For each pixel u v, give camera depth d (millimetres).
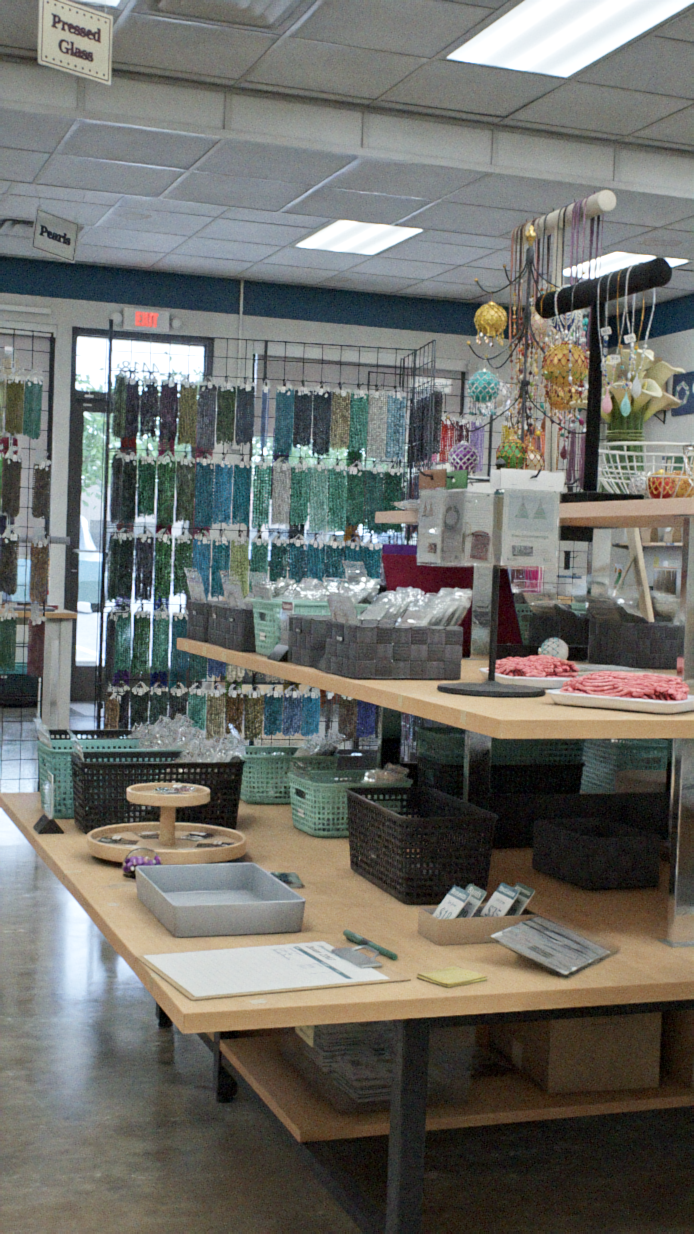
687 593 2588
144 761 3360
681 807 2419
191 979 2113
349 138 6835
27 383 6074
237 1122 2990
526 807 3212
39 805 3525
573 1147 2927
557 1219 2600
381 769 3396
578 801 3252
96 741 3534
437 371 11854
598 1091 2853
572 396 3115
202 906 2360
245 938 2369
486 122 7020
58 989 3848
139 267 10910
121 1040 3465
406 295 11659
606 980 2205
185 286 11119
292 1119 2652
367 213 8005
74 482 11035
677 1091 2870
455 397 11907
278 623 3180
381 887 2752
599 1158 2877
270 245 9967
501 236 8428
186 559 6232
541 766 3399
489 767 3178
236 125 6664
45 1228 2492
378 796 2957
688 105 6659
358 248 10001
